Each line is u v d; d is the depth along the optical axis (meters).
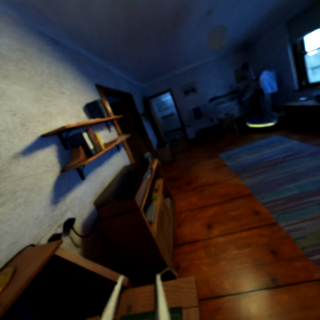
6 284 0.310
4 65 0.570
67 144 0.730
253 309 0.577
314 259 0.653
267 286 0.625
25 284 0.302
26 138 0.553
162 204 1.007
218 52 3.029
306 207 0.889
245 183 1.290
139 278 0.767
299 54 2.043
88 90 1.095
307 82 2.090
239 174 1.444
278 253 0.722
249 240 0.828
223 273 0.724
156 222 0.812
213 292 0.669
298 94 2.230
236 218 0.992
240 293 0.637
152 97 3.438
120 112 2.148
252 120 2.534
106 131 1.138
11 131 0.514
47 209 0.537
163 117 4.888
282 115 2.492
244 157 1.725
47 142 0.630
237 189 1.256
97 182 0.841
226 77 3.242
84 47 1.208
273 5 1.763
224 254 0.804
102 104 1.007
